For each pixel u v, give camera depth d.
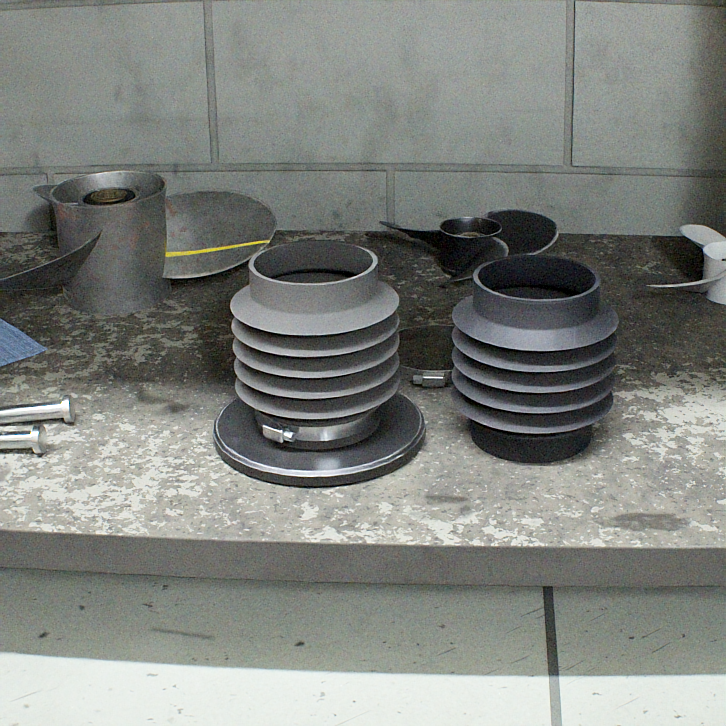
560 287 1.081
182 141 1.552
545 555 0.938
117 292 1.322
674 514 0.967
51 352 1.250
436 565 0.948
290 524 0.969
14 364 1.228
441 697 1.001
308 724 0.975
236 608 1.114
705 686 0.998
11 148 1.570
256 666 1.041
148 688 1.015
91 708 0.991
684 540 0.935
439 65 1.492
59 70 1.525
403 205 1.565
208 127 1.543
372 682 1.020
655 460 1.041
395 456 1.033
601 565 0.939
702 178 1.521
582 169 1.533
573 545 0.935
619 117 1.499
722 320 1.289
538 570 0.944
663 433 1.082
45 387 1.182
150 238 1.321
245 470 1.030
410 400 1.115
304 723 0.976
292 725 0.974
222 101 1.528
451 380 1.174
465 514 0.977
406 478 1.027
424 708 0.990
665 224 1.549
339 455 1.033
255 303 1.017
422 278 1.400
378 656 1.051
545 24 1.462
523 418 1.023
